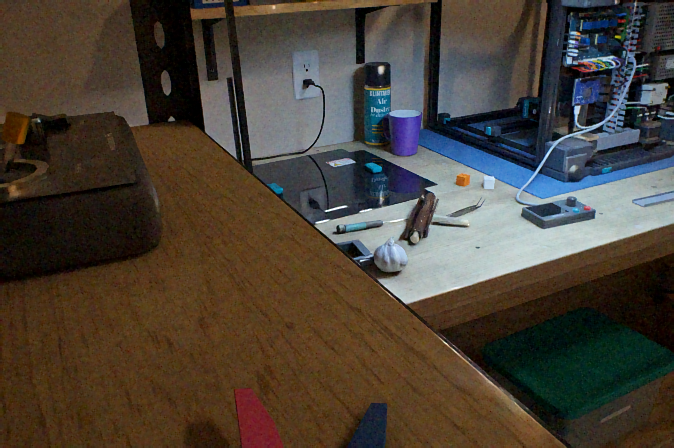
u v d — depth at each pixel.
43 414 0.184
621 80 1.288
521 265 0.930
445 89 1.672
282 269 0.265
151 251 0.285
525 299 1.061
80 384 0.197
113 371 0.203
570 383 1.406
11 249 0.252
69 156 0.305
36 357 0.211
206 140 0.456
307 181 1.295
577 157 1.230
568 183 1.238
